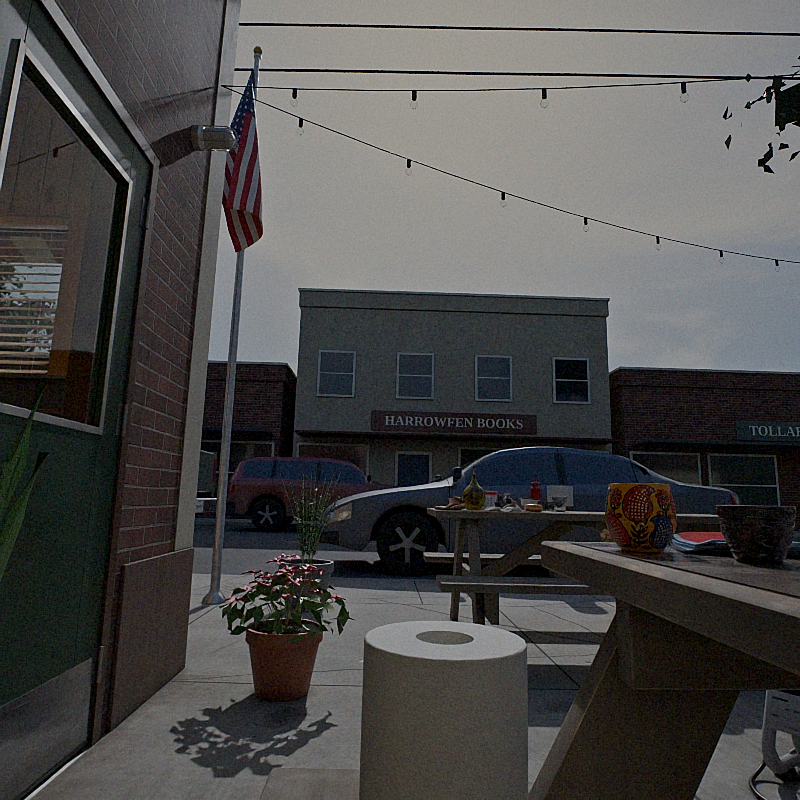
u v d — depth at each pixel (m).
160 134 2.192
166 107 2.240
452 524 6.011
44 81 1.455
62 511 1.592
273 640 2.202
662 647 0.569
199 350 2.726
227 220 4.628
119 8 1.821
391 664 0.360
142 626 2.116
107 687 1.883
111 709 1.885
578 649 3.115
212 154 2.823
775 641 0.334
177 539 2.498
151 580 2.192
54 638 1.564
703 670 0.566
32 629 1.462
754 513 0.563
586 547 0.742
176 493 2.488
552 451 6.403
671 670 0.565
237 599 2.408
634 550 0.664
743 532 0.570
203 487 7.452
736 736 1.959
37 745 1.487
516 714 0.360
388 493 6.093
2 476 0.779
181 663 2.549
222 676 2.498
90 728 1.770
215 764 1.675
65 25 1.503
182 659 2.561
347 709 2.151
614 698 0.595
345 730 1.955
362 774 0.373
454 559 3.732
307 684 2.285
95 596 1.790
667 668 0.565
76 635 1.682
